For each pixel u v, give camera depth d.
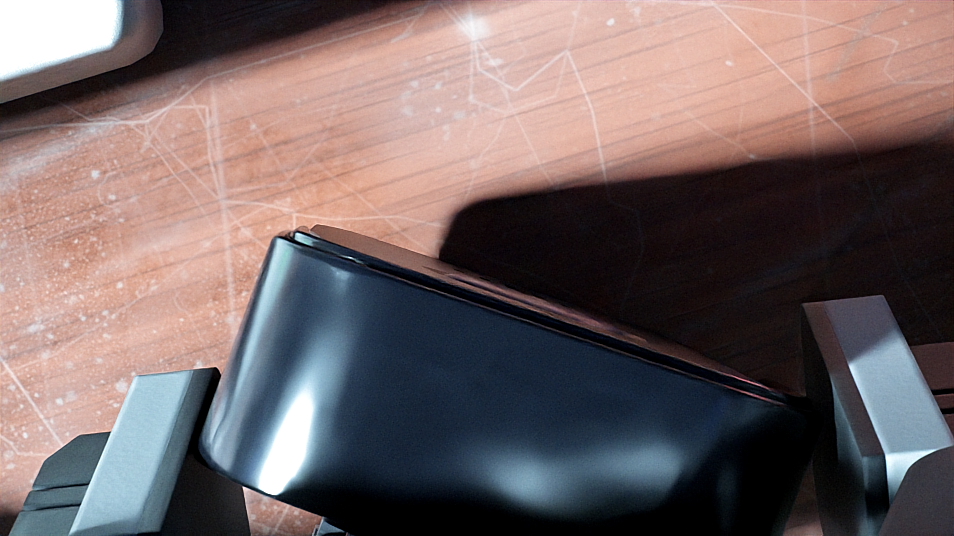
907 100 0.262
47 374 0.258
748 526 0.176
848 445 0.172
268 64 0.258
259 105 0.258
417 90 0.259
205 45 0.258
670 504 0.173
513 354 0.172
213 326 0.259
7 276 0.257
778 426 0.176
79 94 0.257
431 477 0.173
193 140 0.258
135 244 0.258
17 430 0.258
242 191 0.258
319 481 0.172
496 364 0.172
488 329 0.172
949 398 0.182
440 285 0.173
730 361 0.262
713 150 0.261
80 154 0.257
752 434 0.175
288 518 0.259
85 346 0.258
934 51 0.262
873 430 0.168
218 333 0.259
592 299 0.261
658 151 0.261
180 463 0.177
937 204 0.263
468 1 0.259
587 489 0.173
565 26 0.260
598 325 0.199
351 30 0.259
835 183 0.262
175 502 0.173
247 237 0.259
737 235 0.262
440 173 0.260
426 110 0.259
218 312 0.259
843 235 0.262
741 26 0.261
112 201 0.258
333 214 0.259
